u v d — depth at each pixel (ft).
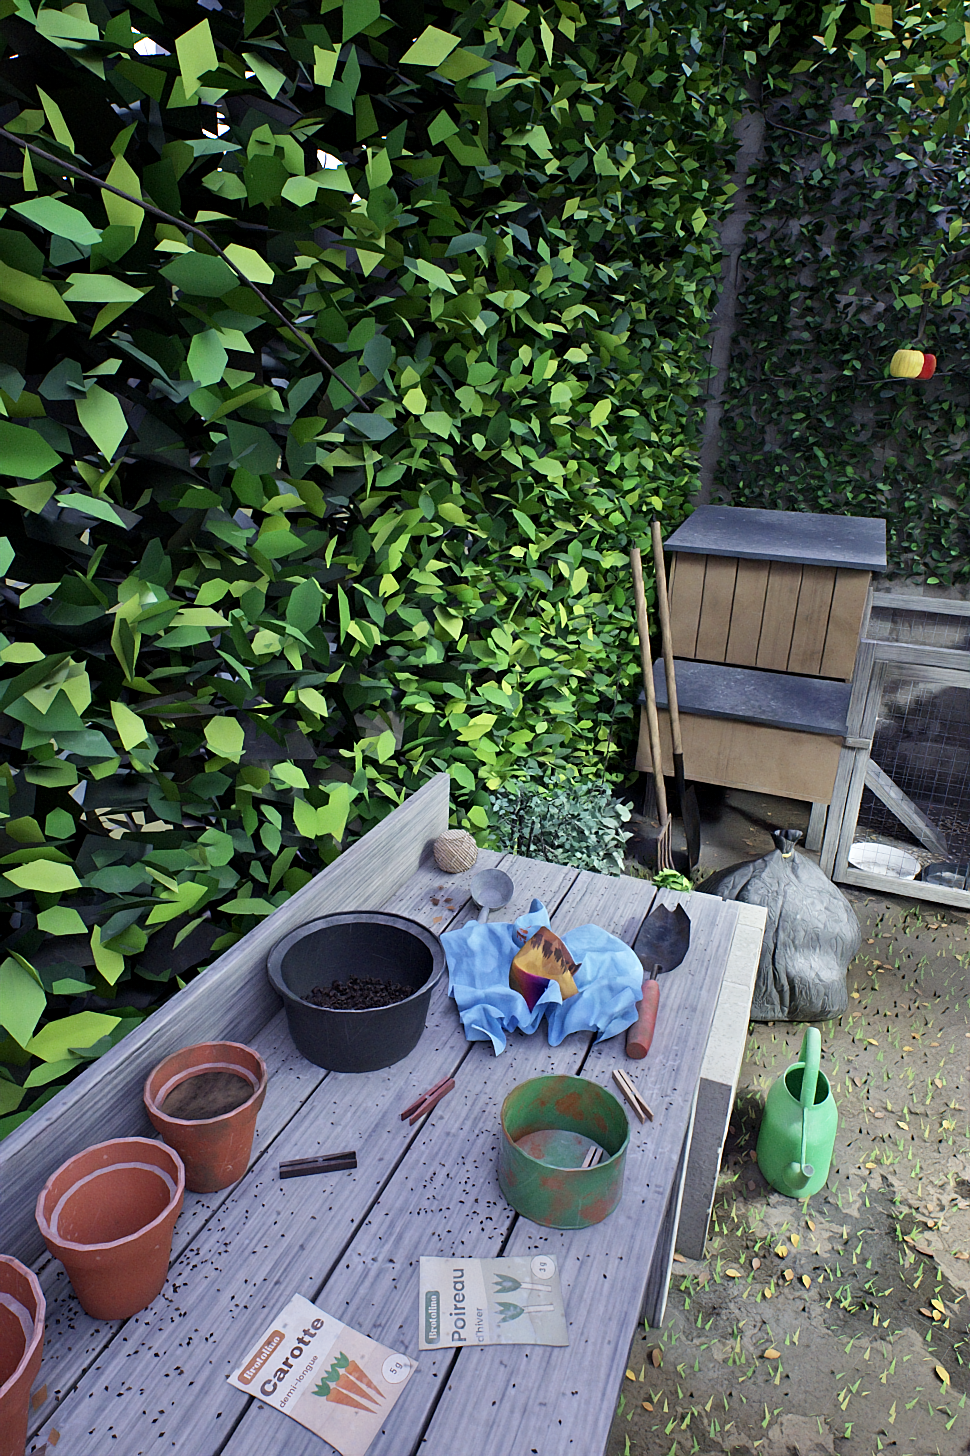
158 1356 2.283
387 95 4.393
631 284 7.691
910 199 10.636
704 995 3.788
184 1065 2.873
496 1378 2.271
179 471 3.626
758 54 10.837
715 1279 5.549
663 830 9.276
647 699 8.983
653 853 10.787
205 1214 2.690
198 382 2.843
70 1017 2.822
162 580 3.520
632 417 9.824
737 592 10.455
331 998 3.530
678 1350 5.122
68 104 2.708
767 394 11.809
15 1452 1.950
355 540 4.088
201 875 3.359
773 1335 5.229
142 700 3.947
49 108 2.424
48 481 2.846
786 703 10.010
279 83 3.181
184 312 3.448
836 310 11.278
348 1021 3.137
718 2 9.360
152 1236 2.275
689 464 12.517
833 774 9.793
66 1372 2.246
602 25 6.572
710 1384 4.951
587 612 9.090
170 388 2.816
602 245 9.643
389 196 3.839
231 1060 2.910
